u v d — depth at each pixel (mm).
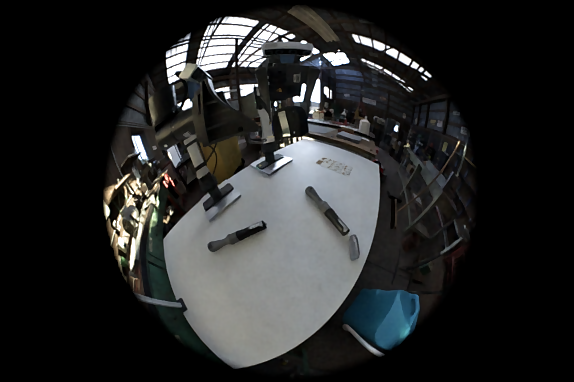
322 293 183
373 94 3567
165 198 555
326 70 3432
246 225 359
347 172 568
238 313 118
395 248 701
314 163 643
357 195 437
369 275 602
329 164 632
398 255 616
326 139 942
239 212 401
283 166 630
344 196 438
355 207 390
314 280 218
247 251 287
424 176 609
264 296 181
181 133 78
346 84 4398
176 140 81
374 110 4466
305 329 90
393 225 868
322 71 3146
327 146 866
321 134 997
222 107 85
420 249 462
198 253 247
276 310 147
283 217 382
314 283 210
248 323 96
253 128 129
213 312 87
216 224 354
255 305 154
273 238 324
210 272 206
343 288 182
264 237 326
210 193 391
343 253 267
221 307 117
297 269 247
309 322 111
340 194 448
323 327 283
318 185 496
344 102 5731
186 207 1334
